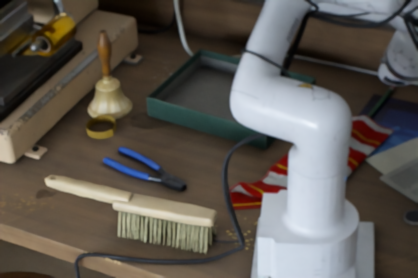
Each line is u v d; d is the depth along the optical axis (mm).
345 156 1415
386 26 1913
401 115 1835
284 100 1387
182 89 1957
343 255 1495
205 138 1837
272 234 1494
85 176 1785
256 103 1408
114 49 2006
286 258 1495
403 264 1551
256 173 1749
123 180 1767
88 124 1890
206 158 1793
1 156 1825
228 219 1665
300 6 1438
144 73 2018
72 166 1811
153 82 1990
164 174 1753
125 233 1662
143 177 1757
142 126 1883
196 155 1802
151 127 1878
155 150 1824
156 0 2106
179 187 1726
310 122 1370
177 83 1954
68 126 1904
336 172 1419
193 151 1811
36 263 2477
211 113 1889
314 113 1366
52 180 1661
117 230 1670
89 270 2441
